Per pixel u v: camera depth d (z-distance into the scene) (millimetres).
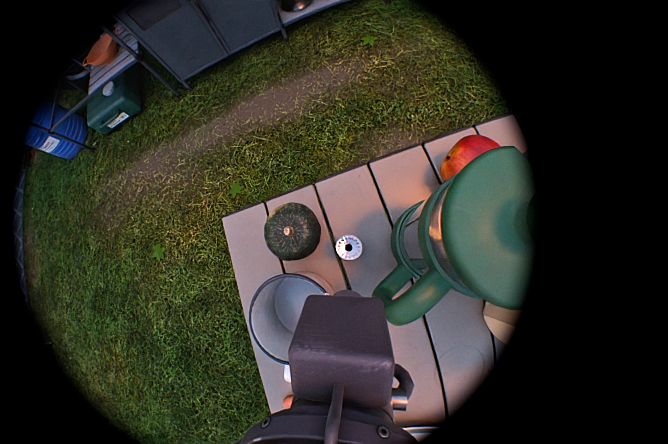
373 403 63
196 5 861
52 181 1681
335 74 1069
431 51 952
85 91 1545
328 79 1083
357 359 62
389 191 285
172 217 1234
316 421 53
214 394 1030
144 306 1207
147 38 935
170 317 1156
